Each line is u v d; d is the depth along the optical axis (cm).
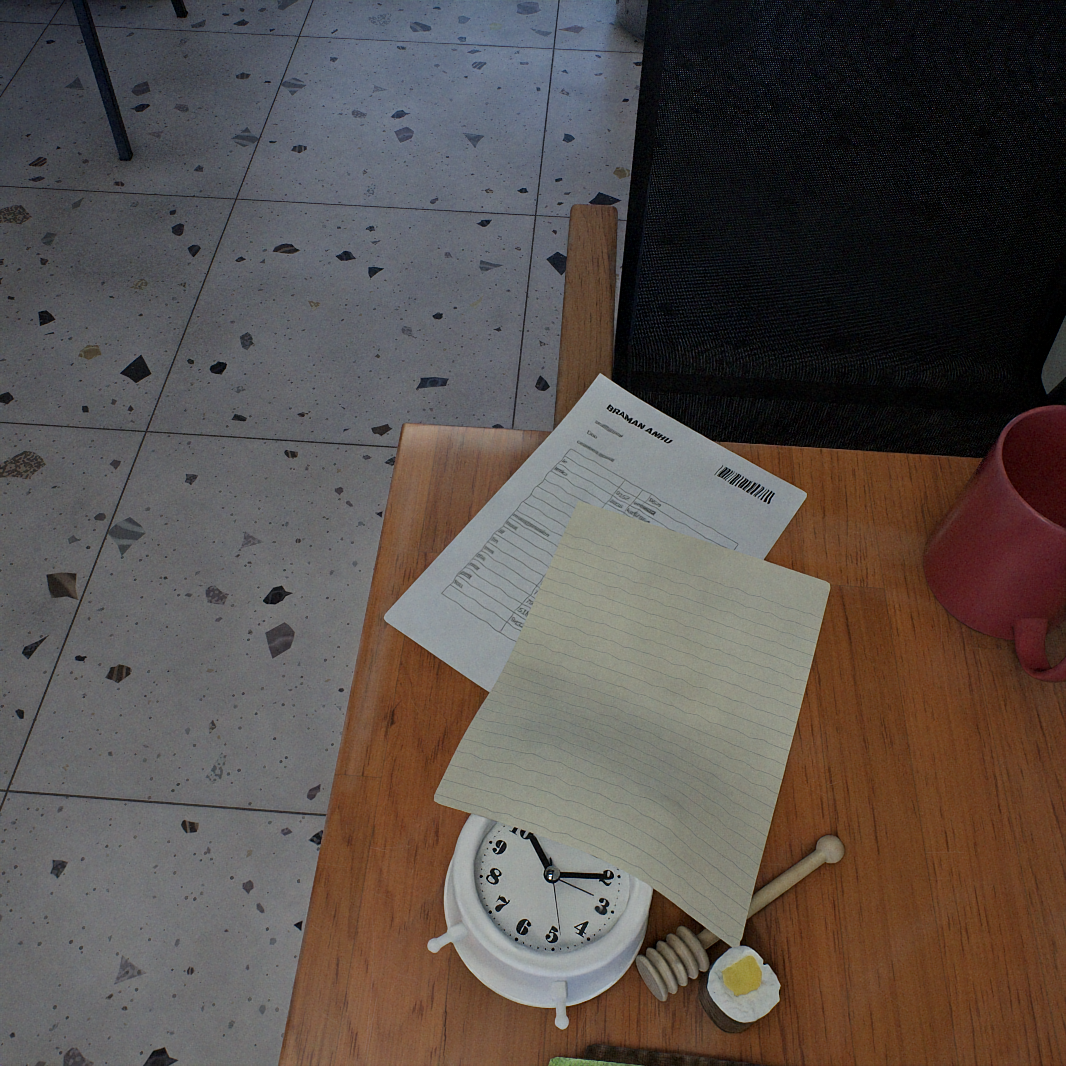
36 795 118.8
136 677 127.8
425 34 217.5
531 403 155.6
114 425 152.2
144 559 138.2
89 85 204.9
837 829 43.4
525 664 47.6
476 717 43.6
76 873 113.6
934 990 39.7
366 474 147.2
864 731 46.1
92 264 173.3
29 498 144.1
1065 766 45.2
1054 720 46.5
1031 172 89.0
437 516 52.9
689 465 55.0
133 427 152.0
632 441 55.9
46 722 124.1
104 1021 104.8
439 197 184.9
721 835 41.4
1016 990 39.8
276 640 131.1
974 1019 39.1
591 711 45.2
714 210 93.4
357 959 40.2
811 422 98.8
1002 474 42.8
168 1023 104.8
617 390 57.4
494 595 50.1
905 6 80.8
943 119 86.7
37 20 219.2
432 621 49.2
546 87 206.1
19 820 117.0
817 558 51.6
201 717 124.7
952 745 45.7
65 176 187.4
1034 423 45.8
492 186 186.9
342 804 43.9
